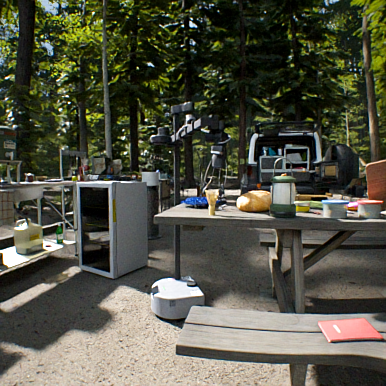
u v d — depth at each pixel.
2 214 2.030
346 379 1.121
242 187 5.940
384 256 2.893
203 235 4.117
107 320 1.727
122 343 1.479
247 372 1.229
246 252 3.231
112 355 1.363
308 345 0.748
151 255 3.130
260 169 6.051
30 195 2.450
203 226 1.264
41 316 1.717
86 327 1.630
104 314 1.804
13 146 2.583
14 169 6.691
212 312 0.973
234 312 0.971
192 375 1.220
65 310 1.833
